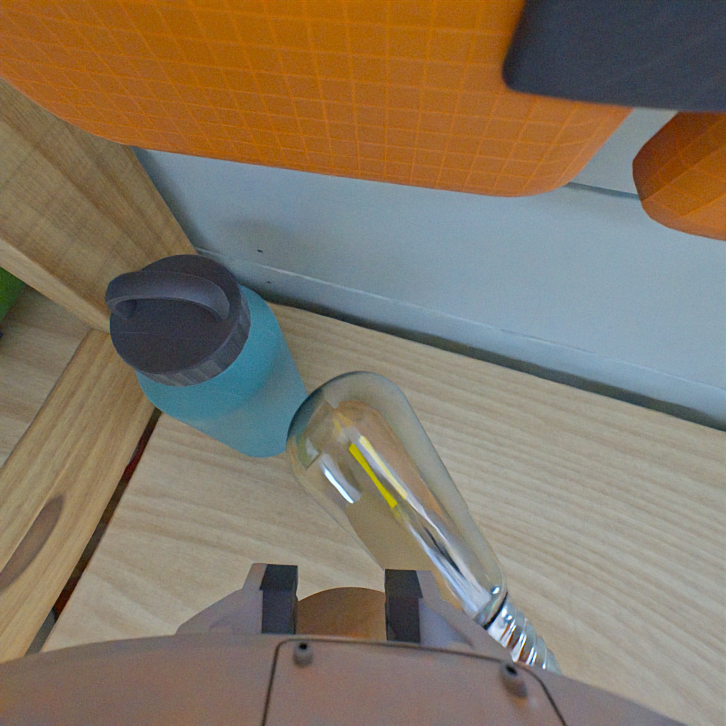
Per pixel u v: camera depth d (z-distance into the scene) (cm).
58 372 32.7
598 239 25.1
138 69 10.4
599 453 35.7
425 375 39.1
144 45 9.6
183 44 9.3
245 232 37.5
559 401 37.6
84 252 26.2
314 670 9.3
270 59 9.1
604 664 31.1
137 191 29.2
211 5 8.2
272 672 9.2
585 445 36.0
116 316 19.1
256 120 11.3
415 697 8.9
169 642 10.1
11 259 23.6
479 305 35.9
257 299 23.5
